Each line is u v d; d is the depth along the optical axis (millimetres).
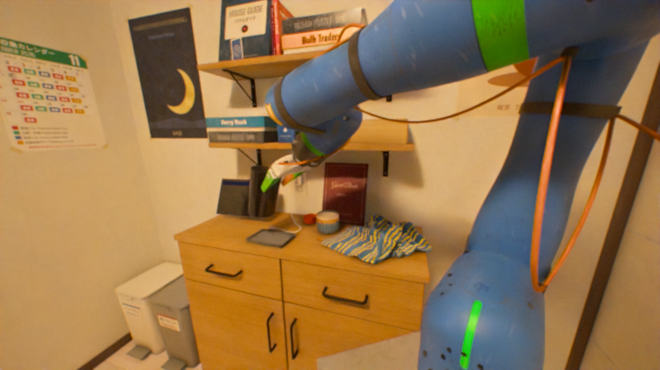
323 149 563
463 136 819
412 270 634
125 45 1163
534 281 229
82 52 1050
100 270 1167
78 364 1108
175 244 1410
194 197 1271
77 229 1073
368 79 302
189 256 866
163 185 1320
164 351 1254
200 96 1102
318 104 370
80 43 1042
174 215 1352
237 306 854
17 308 918
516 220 353
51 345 1016
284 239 814
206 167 1196
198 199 1266
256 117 822
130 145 1258
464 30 208
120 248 1244
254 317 841
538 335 256
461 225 893
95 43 1091
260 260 767
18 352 928
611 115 287
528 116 339
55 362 1032
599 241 774
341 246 748
